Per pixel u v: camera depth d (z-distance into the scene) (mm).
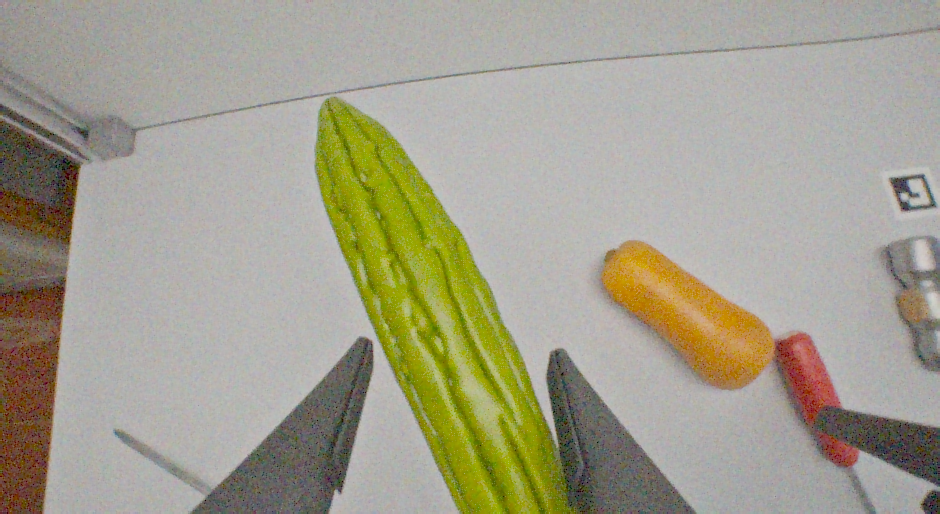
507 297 376
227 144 426
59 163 969
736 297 364
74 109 396
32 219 810
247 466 94
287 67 388
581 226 386
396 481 347
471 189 399
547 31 381
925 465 137
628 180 393
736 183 386
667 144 399
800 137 393
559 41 395
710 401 346
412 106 422
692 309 315
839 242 368
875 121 392
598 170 397
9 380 1121
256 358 376
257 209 408
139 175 426
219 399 370
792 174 385
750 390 346
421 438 354
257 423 364
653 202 387
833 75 406
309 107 430
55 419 374
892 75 402
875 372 342
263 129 427
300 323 381
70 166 938
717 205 383
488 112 416
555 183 396
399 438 355
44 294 1173
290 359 375
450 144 411
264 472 93
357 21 348
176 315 390
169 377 377
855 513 319
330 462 100
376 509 343
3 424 1097
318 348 375
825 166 385
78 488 359
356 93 430
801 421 337
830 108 398
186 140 431
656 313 326
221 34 340
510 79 423
